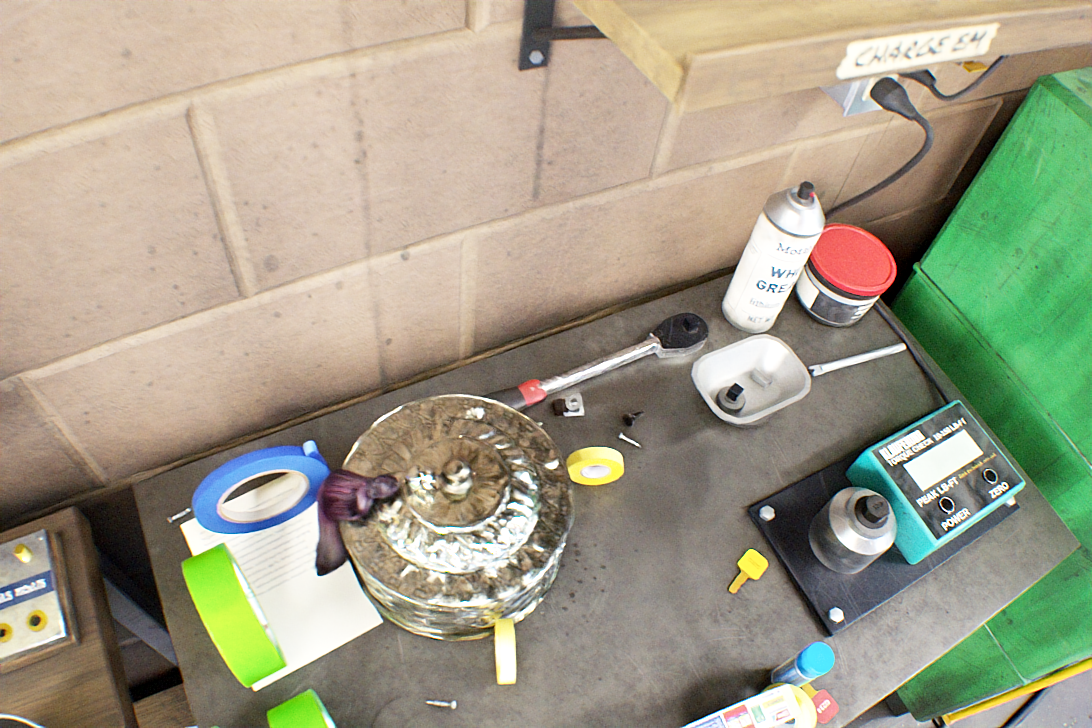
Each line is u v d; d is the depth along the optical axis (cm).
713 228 88.0
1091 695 154.6
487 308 79.7
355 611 65.8
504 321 83.0
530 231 73.0
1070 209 80.1
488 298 78.4
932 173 104.0
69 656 60.0
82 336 56.1
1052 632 100.1
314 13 45.2
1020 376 94.3
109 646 62.3
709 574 71.1
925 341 108.3
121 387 62.5
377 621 65.5
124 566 85.1
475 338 83.0
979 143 103.6
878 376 87.2
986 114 97.6
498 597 58.6
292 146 52.6
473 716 61.7
